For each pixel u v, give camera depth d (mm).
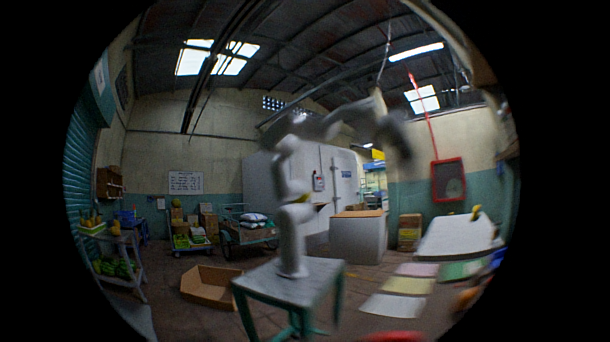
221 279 1627
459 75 3085
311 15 2322
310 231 3302
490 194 1172
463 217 846
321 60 4515
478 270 171
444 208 1925
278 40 2967
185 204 3867
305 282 547
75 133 465
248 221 3246
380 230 2039
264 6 1837
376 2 1553
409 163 300
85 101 473
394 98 6120
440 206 1990
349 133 9027
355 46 3708
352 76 5681
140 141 3186
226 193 4637
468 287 160
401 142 352
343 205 3925
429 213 2139
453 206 1791
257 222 3134
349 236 2285
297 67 4690
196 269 1604
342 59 4507
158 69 2545
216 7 1469
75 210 494
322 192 3645
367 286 1486
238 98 5188
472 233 503
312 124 553
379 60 2199
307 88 6633
